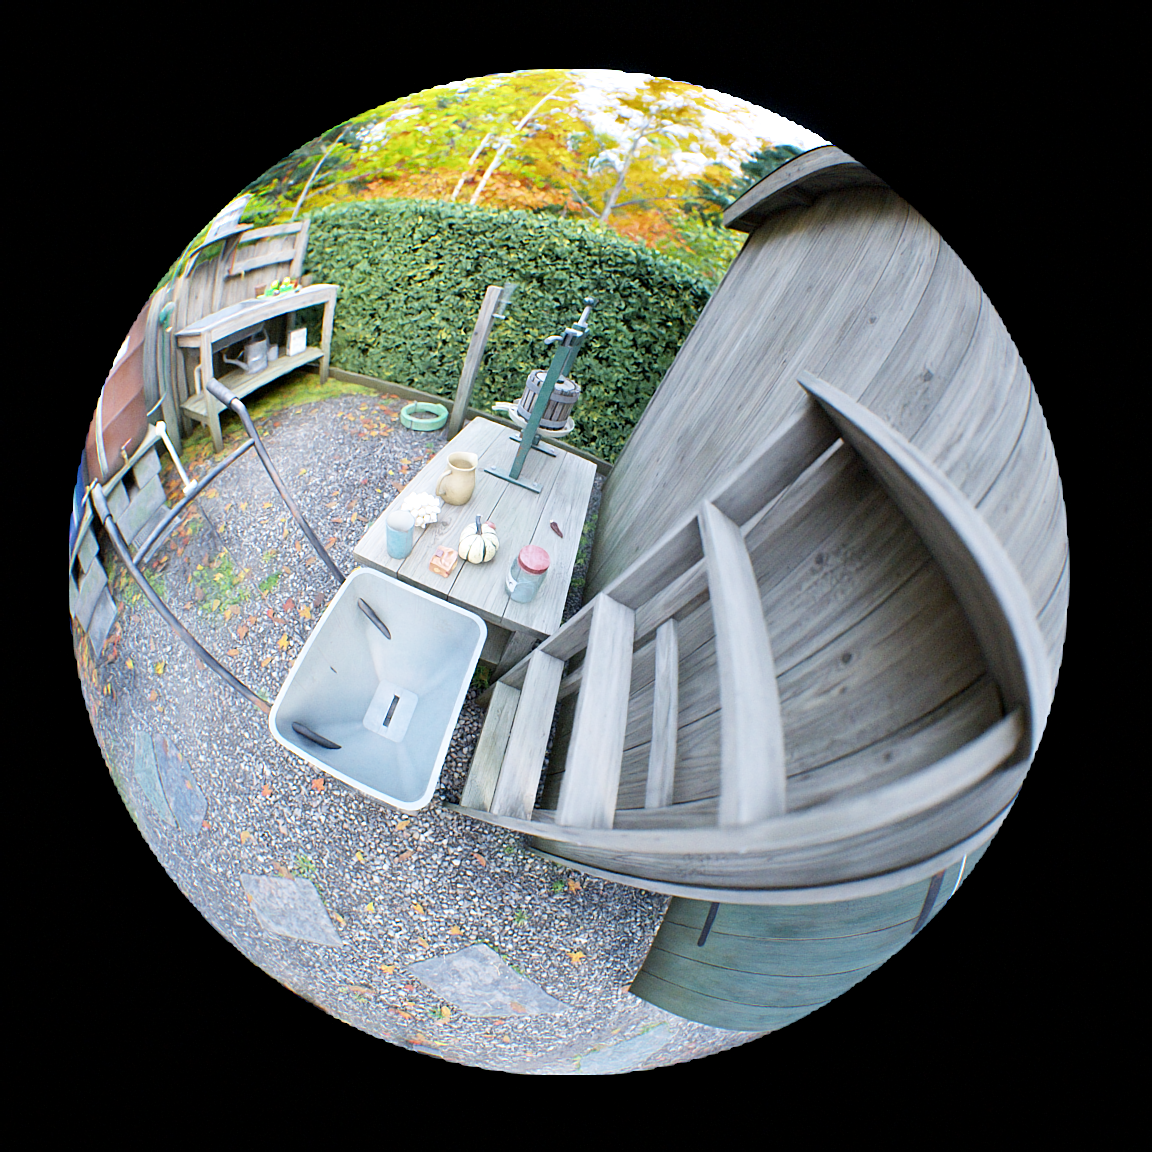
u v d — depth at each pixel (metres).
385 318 1.830
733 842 0.160
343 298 1.660
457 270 1.543
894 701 0.189
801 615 0.361
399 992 0.288
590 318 1.718
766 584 0.453
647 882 0.342
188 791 0.372
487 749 0.783
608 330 1.766
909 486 0.156
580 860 0.561
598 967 0.568
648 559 0.506
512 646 0.933
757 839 0.147
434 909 0.598
